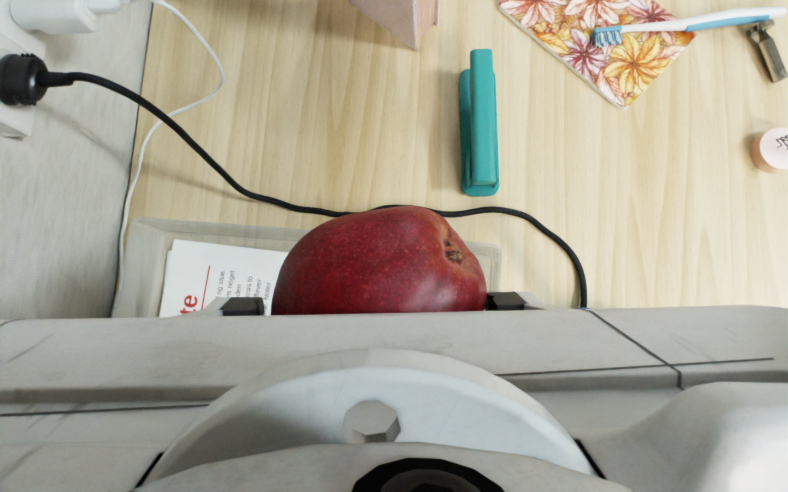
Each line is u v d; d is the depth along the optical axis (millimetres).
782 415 50
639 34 504
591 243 476
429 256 145
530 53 513
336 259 145
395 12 484
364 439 58
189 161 518
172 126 390
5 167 373
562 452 56
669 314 112
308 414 54
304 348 96
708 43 502
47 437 71
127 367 88
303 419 54
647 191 481
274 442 55
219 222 505
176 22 548
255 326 107
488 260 480
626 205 480
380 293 140
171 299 486
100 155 481
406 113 511
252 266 486
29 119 364
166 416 77
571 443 57
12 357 92
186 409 79
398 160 503
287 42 534
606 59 501
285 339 100
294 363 59
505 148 498
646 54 499
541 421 56
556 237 473
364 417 76
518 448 56
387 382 54
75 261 450
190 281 488
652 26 494
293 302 147
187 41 543
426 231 149
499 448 56
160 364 89
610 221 478
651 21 505
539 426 56
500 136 500
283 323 109
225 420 54
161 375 85
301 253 152
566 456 57
